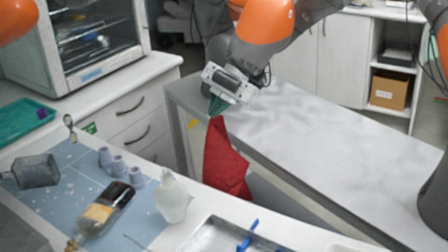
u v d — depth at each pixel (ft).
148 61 4.982
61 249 2.041
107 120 4.097
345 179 2.901
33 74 3.880
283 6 2.565
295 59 8.698
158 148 5.036
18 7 1.889
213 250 2.098
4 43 1.970
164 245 2.124
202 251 2.092
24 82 4.106
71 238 2.124
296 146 3.348
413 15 7.055
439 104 9.296
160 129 5.019
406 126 8.238
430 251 2.179
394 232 2.355
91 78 4.207
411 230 2.360
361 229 2.548
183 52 13.142
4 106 3.615
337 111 3.927
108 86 4.249
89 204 2.421
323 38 8.139
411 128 7.877
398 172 2.952
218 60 4.046
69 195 2.494
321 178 2.923
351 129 3.592
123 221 2.291
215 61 4.067
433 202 2.376
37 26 3.449
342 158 3.163
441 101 9.434
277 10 2.551
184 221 2.321
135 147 4.600
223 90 2.658
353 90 8.284
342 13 7.700
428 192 2.469
